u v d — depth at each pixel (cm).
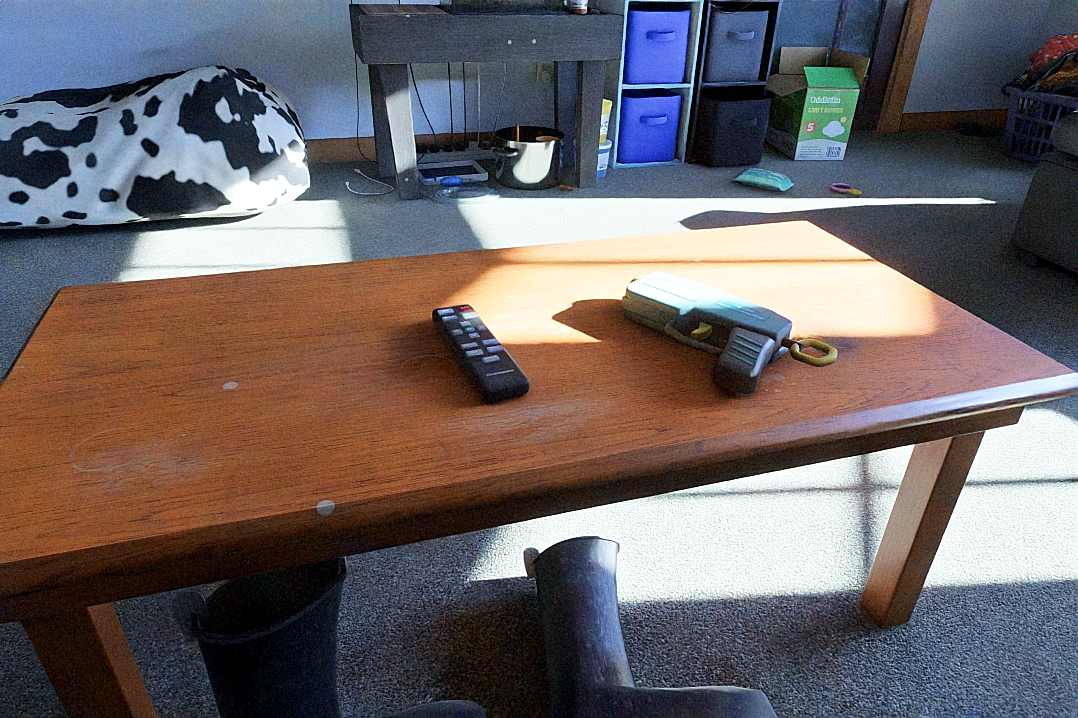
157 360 72.4
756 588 102.5
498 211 238.8
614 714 77.9
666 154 291.7
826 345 74.1
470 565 104.8
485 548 107.8
